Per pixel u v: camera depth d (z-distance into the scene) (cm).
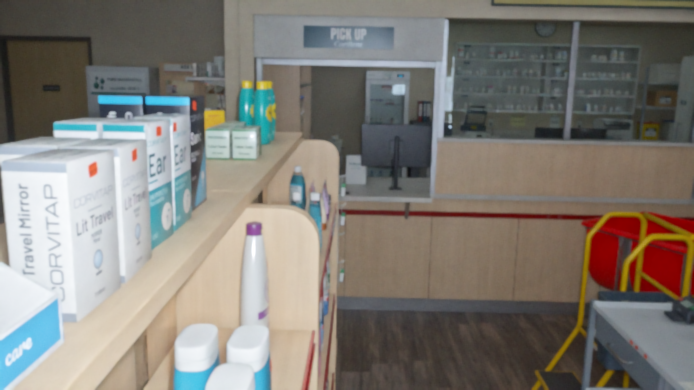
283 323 121.9
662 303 230.9
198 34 695.4
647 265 336.3
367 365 367.5
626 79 848.2
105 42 699.3
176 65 663.1
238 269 120.0
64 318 55.5
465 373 359.9
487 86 863.6
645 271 337.8
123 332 54.9
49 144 65.2
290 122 512.3
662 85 870.9
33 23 697.0
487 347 395.1
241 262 119.7
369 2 401.4
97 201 58.7
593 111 875.9
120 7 691.6
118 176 63.7
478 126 858.6
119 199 64.2
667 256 325.3
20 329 44.5
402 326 425.7
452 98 867.6
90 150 61.0
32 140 68.6
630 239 342.1
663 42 859.7
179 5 689.8
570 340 309.8
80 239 55.6
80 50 708.3
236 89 414.0
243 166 150.2
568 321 440.1
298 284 120.3
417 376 355.2
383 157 450.8
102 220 59.9
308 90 623.7
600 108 868.8
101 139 70.9
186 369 66.2
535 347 396.5
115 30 696.5
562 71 869.9
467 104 866.0
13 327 43.7
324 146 240.1
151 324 107.0
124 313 57.8
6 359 42.8
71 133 75.1
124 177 65.0
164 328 114.4
